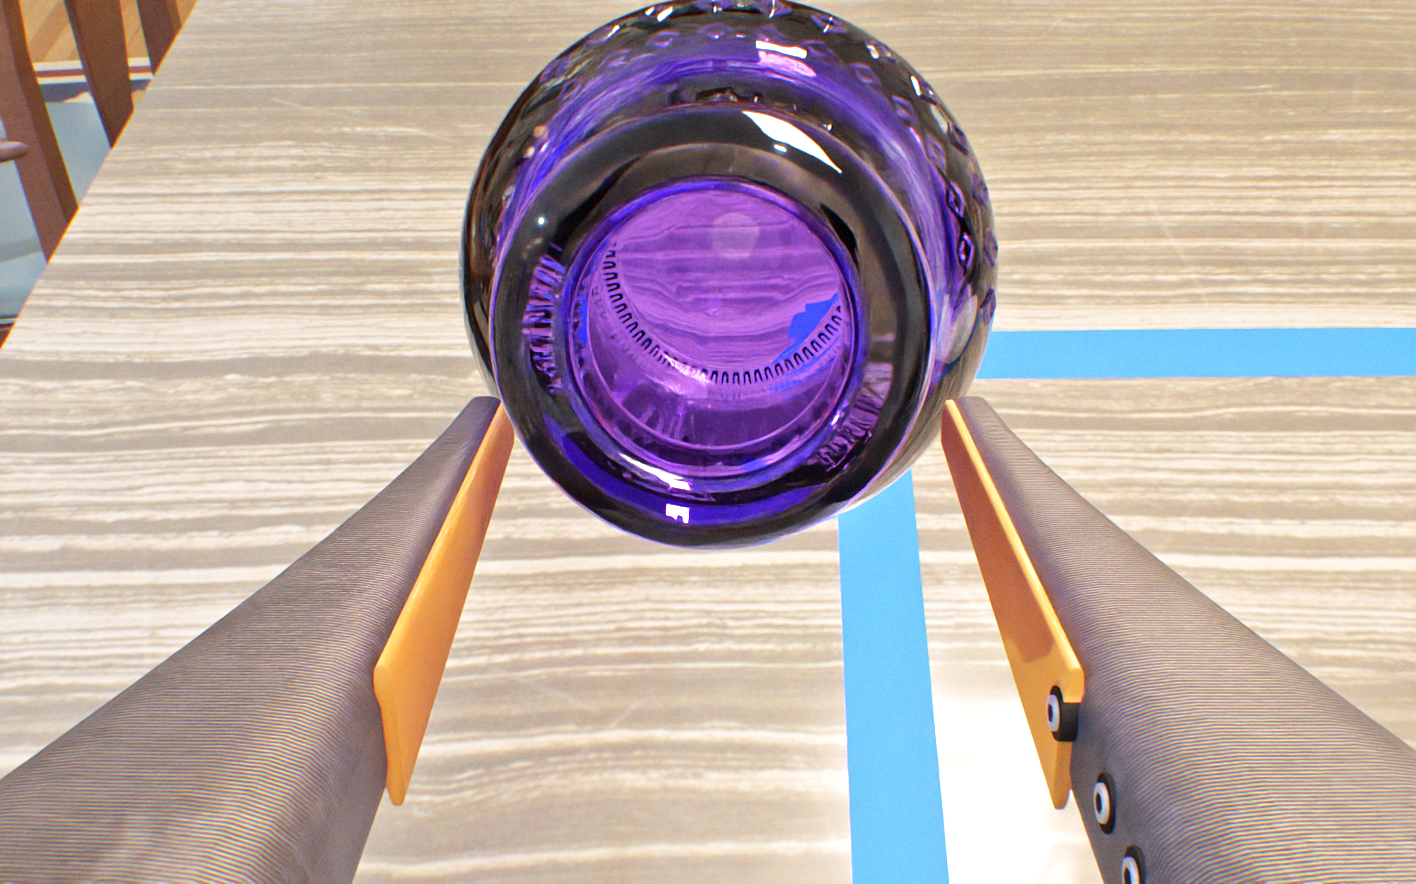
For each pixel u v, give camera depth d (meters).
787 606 0.626
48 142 1.360
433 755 0.580
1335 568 0.629
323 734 0.089
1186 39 0.950
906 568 0.639
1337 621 0.609
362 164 0.884
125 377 0.752
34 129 1.333
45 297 0.803
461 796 0.566
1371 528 0.645
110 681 0.613
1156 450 0.684
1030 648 0.106
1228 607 0.617
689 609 0.627
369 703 0.096
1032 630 0.106
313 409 0.728
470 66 0.962
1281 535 0.644
